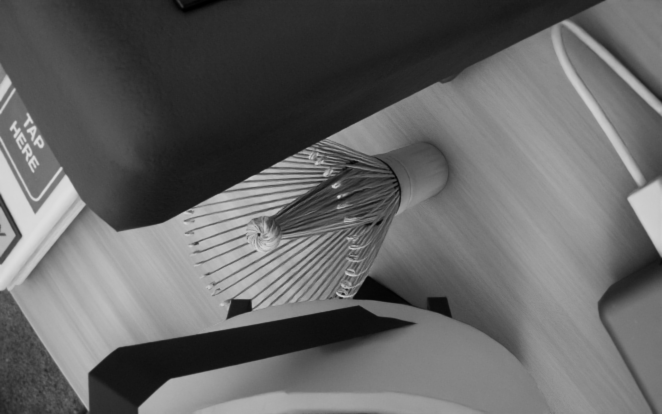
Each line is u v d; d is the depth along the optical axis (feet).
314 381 0.345
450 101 0.927
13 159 1.258
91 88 0.211
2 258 1.332
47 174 1.215
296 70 0.237
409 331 0.394
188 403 0.353
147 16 0.220
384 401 0.261
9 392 6.135
